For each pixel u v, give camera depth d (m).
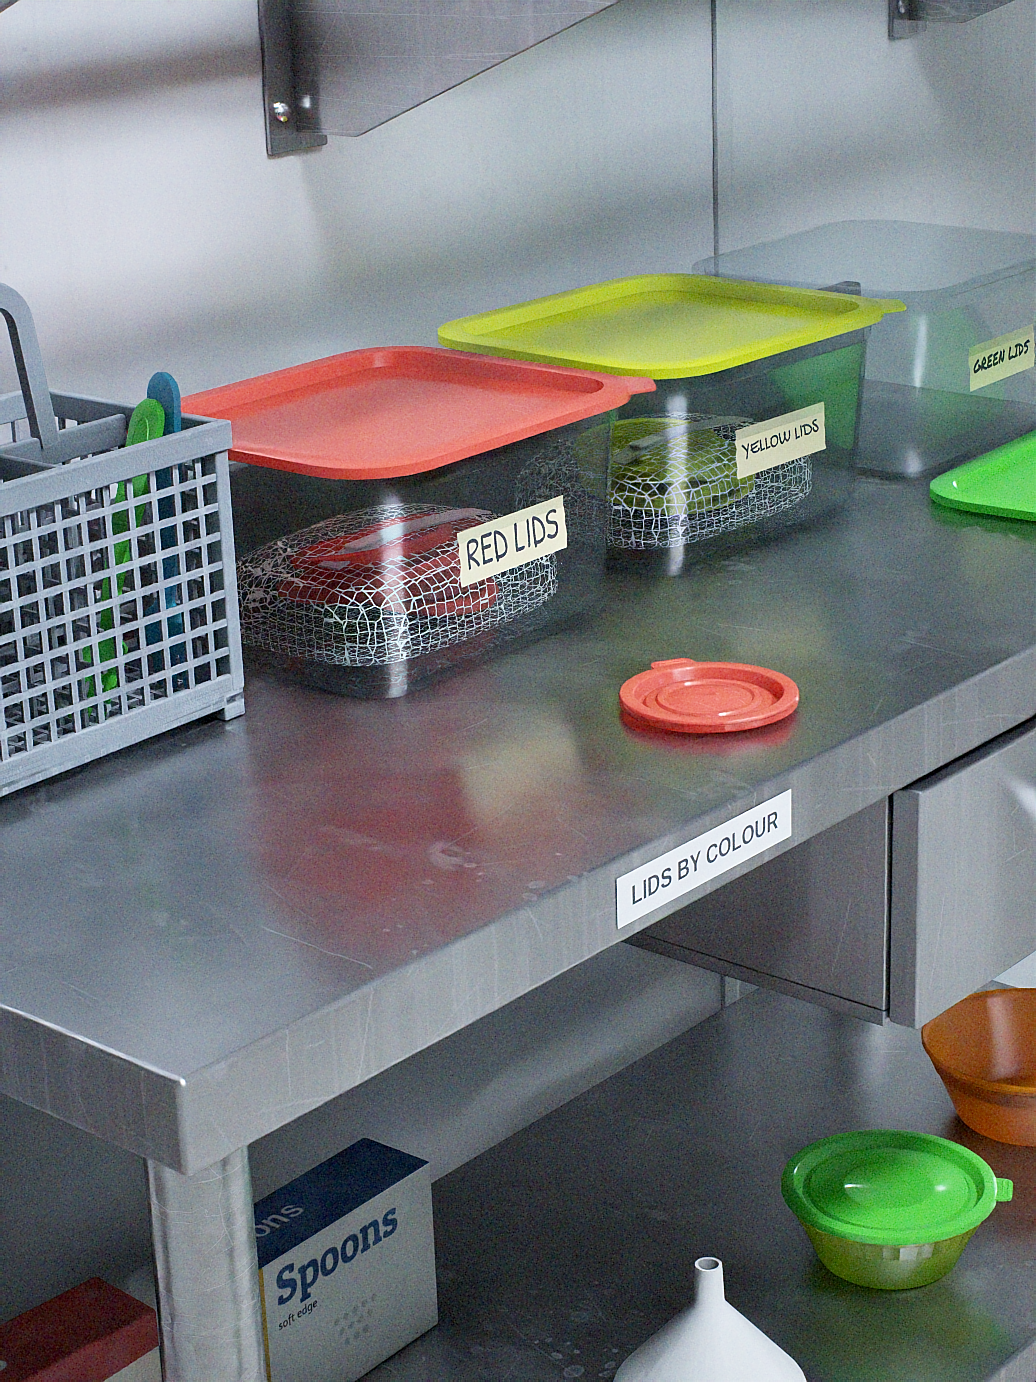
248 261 1.347
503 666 1.196
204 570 1.114
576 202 1.530
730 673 1.164
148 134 1.281
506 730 1.120
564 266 1.533
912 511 1.405
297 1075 0.879
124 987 0.902
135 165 1.279
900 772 1.132
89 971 0.915
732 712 1.118
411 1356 1.363
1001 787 1.193
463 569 1.165
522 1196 1.507
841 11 1.689
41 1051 0.883
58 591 1.055
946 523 1.382
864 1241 1.373
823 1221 1.385
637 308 1.420
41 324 1.255
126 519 1.113
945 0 1.719
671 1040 1.679
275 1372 1.291
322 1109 1.518
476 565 1.171
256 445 1.147
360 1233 1.323
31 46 1.219
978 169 1.847
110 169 1.268
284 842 1.015
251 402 1.250
